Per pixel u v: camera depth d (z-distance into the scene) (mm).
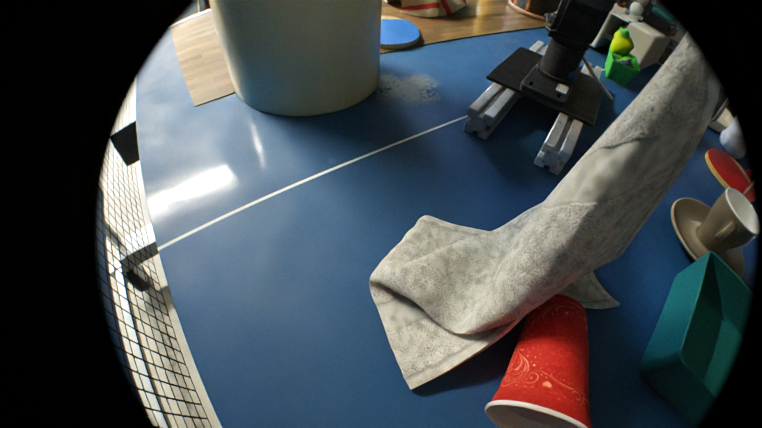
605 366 266
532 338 224
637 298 314
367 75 424
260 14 287
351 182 350
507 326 246
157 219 285
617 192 140
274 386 221
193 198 307
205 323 238
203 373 216
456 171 386
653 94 114
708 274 306
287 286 268
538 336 222
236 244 284
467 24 699
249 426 201
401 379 238
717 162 511
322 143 382
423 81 503
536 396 180
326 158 367
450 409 230
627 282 324
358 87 422
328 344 246
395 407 226
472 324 238
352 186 347
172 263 262
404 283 252
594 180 144
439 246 308
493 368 253
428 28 647
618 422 237
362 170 364
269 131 382
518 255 199
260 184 330
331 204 328
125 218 1077
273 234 297
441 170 383
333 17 317
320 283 275
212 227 290
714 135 610
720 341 290
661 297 319
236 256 277
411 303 269
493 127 431
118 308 876
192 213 296
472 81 529
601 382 256
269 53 327
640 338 286
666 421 239
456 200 357
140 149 337
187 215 294
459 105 476
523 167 410
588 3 337
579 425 165
